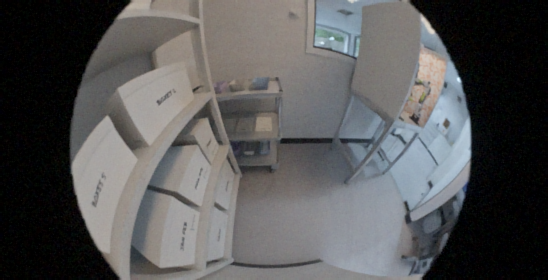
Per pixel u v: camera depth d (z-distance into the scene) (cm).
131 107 13.2
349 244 60.3
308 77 91.0
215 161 67.9
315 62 79.7
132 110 13.7
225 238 63.5
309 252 62.6
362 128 132.2
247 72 87.9
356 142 152.2
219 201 67.7
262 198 100.7
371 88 59.4
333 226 76.3
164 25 11.4
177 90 31.9
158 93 22.5
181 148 48.6
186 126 54.4
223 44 66.4
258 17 51.2
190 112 35.5
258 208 93.5
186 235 29.0
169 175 36.7
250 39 65.9
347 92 97.7
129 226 6.7
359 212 80.6
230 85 66.2
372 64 49.7
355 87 78.5
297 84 96.7
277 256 62.3
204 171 55.3
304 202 96.4
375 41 35.5
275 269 46.9
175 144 53.7
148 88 17.8
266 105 113.4
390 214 67.2
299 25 55.9
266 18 52.2
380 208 76.7
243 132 91.8
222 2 35.3
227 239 63.1
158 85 21.6
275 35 63.9
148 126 20.5
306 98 107.0
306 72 87.6
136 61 19.0
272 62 82.0
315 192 103.0
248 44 69.1
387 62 35.2
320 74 87.7
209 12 40.3
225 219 70.9
